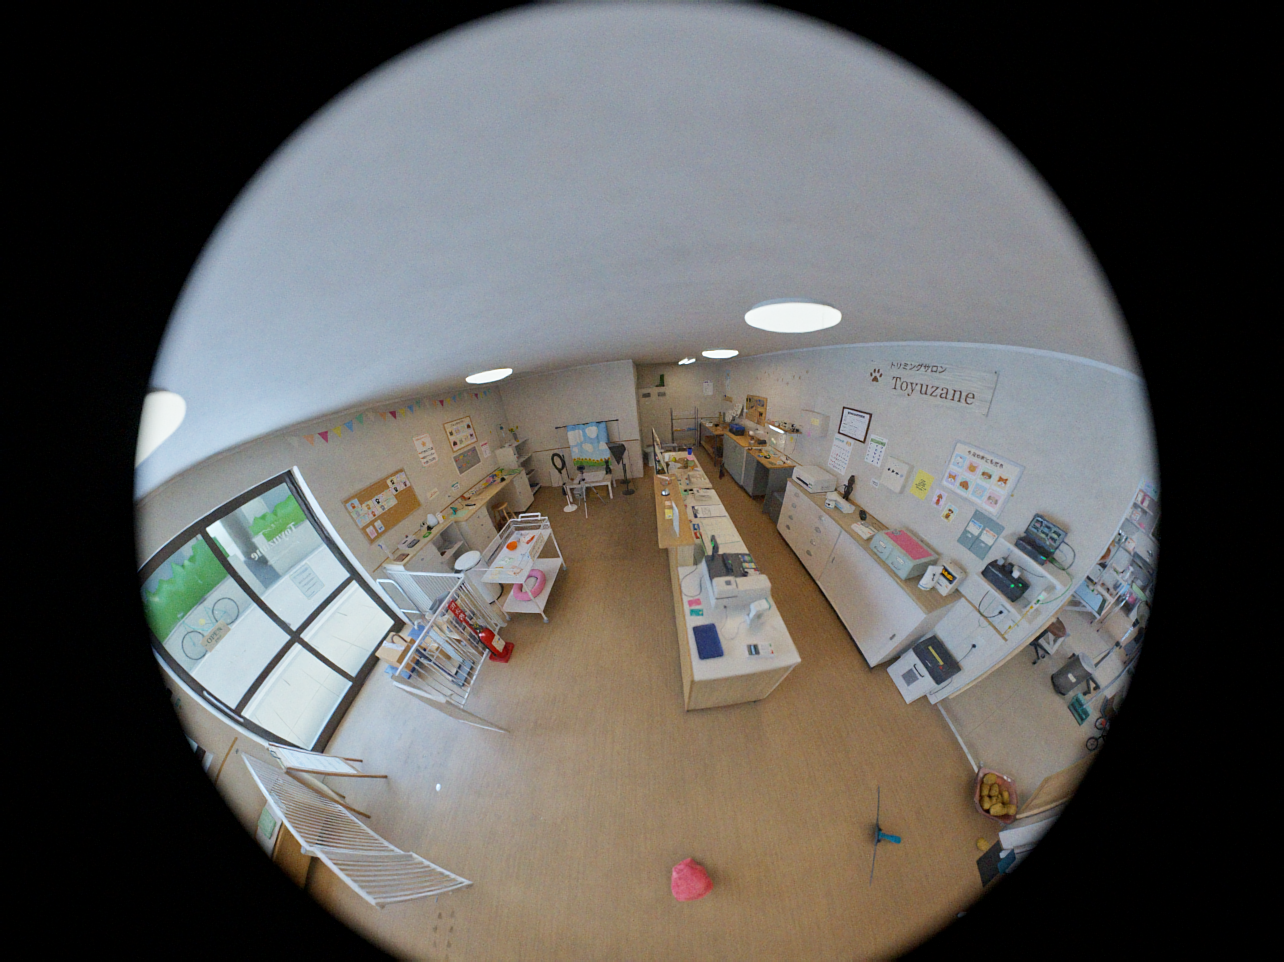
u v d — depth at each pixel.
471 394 3.209
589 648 1.877
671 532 1.657
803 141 0.119
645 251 0.497
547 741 1.212
